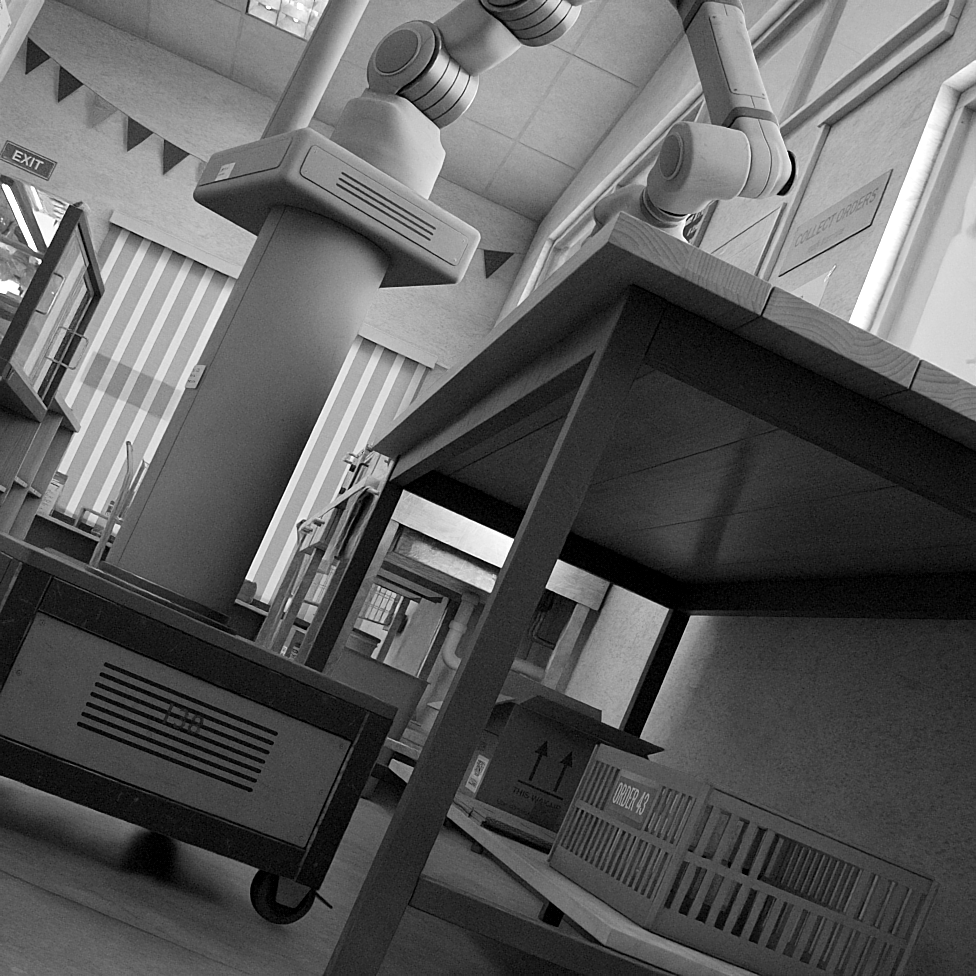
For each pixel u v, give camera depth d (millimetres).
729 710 3125
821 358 1529
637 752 2826
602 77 8781
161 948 1521
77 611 1748
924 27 3895
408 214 2034
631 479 2527
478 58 2103
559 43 8625
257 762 1870
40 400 6279
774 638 3064
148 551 1962
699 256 1480
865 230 3650
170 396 10280
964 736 2172
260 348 1998
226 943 1682
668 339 1557
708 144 1729
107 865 1830
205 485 1971
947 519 1921
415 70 2081
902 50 4001
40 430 7293
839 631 2770
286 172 1953
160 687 1805
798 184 4358
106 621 1765
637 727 3357
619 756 1970
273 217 2058
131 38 10445
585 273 1586
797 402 1574
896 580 2360
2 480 6521
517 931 1488
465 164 10411
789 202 4455
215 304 10379
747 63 1840
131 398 10238
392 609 8556
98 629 1761
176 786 1823
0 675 1711
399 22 9055
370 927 1461
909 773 2280
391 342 10491
